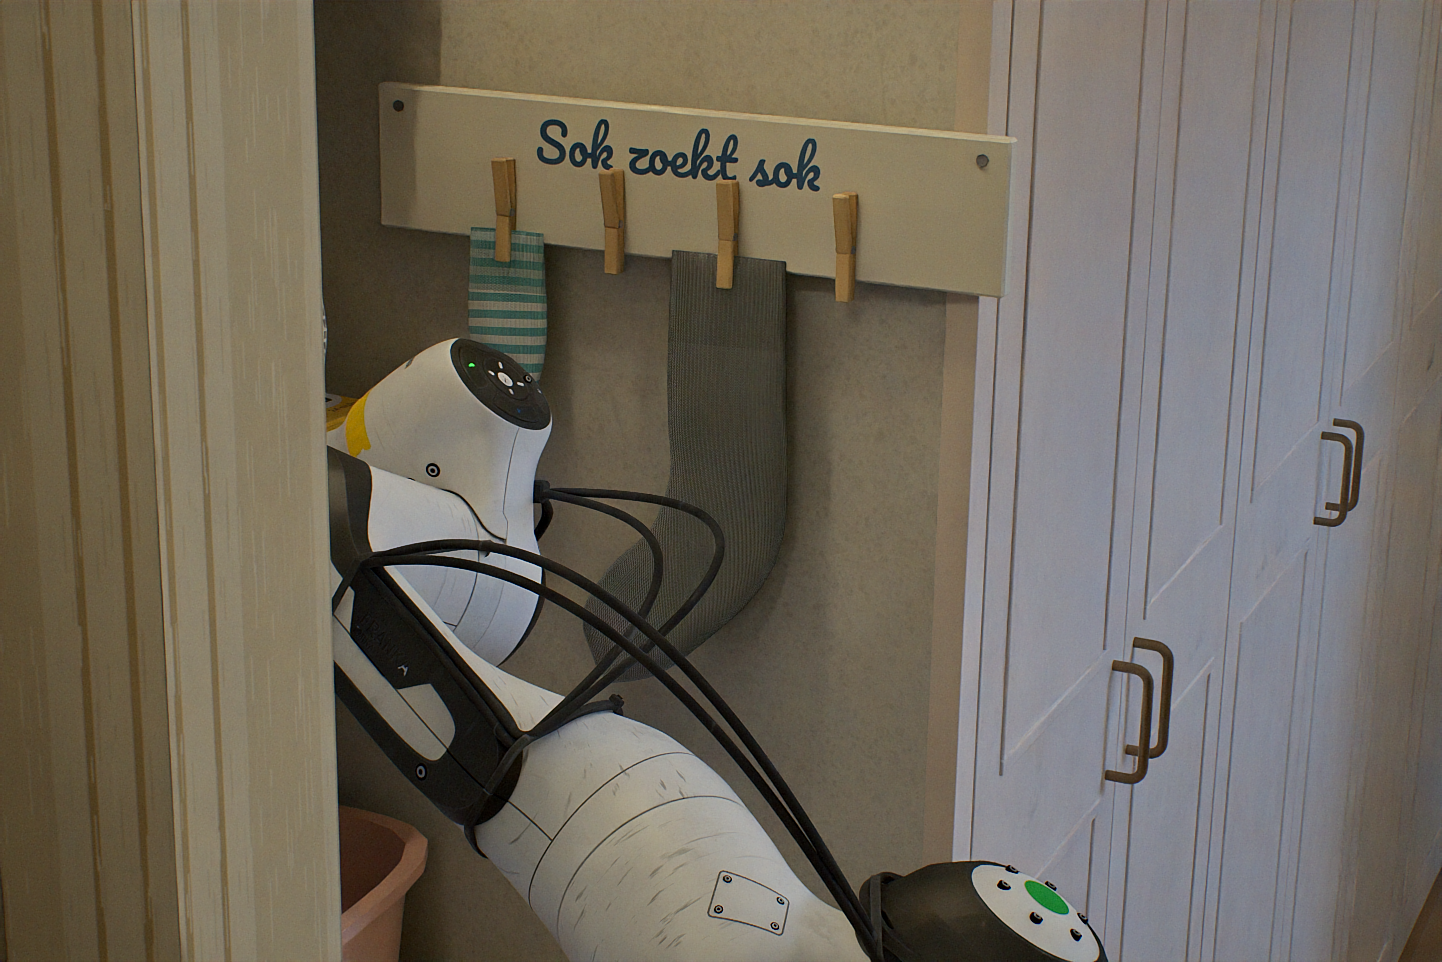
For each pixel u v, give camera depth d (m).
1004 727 1.758
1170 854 2.297
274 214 0.876
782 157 1.601
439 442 1.357
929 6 1.561
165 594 0.849
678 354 1.660
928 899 1.108
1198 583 2.247
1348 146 2.586
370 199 1.779
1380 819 3.442
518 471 1.358
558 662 1.812
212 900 0.900
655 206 1.651
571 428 1.755
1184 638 2.227
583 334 1.731
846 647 1.705
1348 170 2.604
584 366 1.738
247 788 0.910
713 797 1.167
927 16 1.564
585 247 1.682
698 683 1.076
